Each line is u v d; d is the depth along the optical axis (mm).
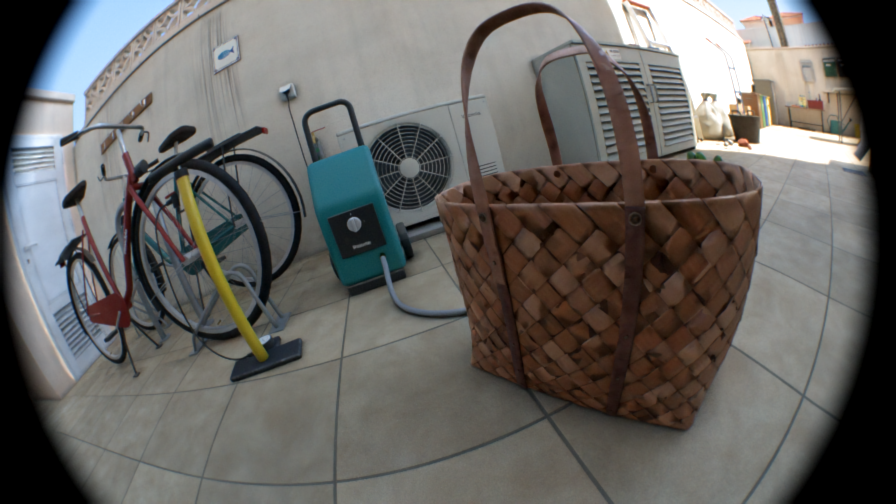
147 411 410
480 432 351
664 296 198
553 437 304
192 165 643
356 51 1354
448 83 1520
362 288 922
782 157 814
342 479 303
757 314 272
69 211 731
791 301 214
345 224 856
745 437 122
